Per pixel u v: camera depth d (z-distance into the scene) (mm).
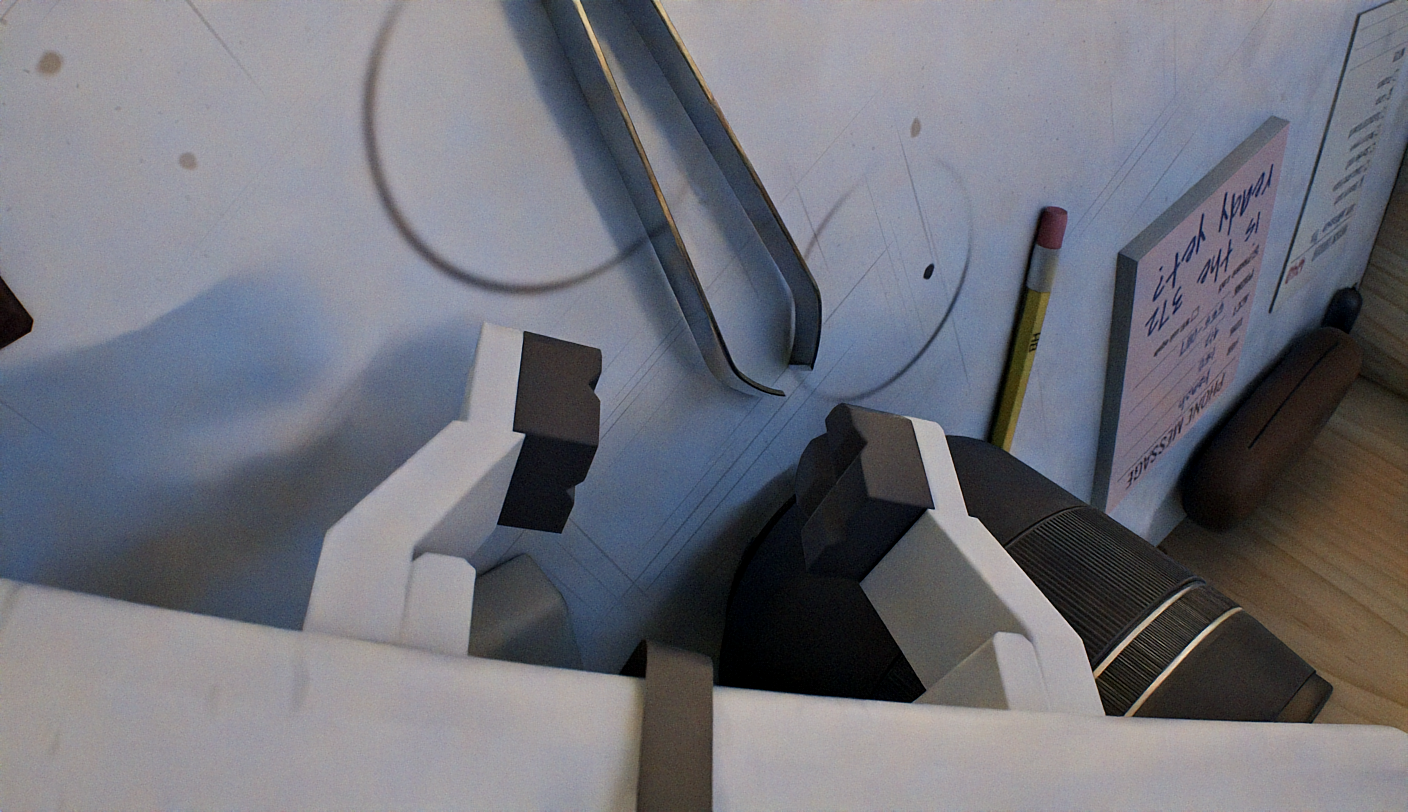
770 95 162
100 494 119
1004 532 179
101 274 106
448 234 136
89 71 95
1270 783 87
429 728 62
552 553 185
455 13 120
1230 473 419
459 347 147
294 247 122
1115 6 216
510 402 96
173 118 103
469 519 92
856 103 177
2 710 51
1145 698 147
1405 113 436
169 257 111
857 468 111
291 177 117
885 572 117
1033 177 229
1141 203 275
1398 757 98
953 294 231
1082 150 238
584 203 149
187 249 112
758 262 181
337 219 124
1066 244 256
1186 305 320
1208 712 144
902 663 168
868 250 201
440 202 133
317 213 122
